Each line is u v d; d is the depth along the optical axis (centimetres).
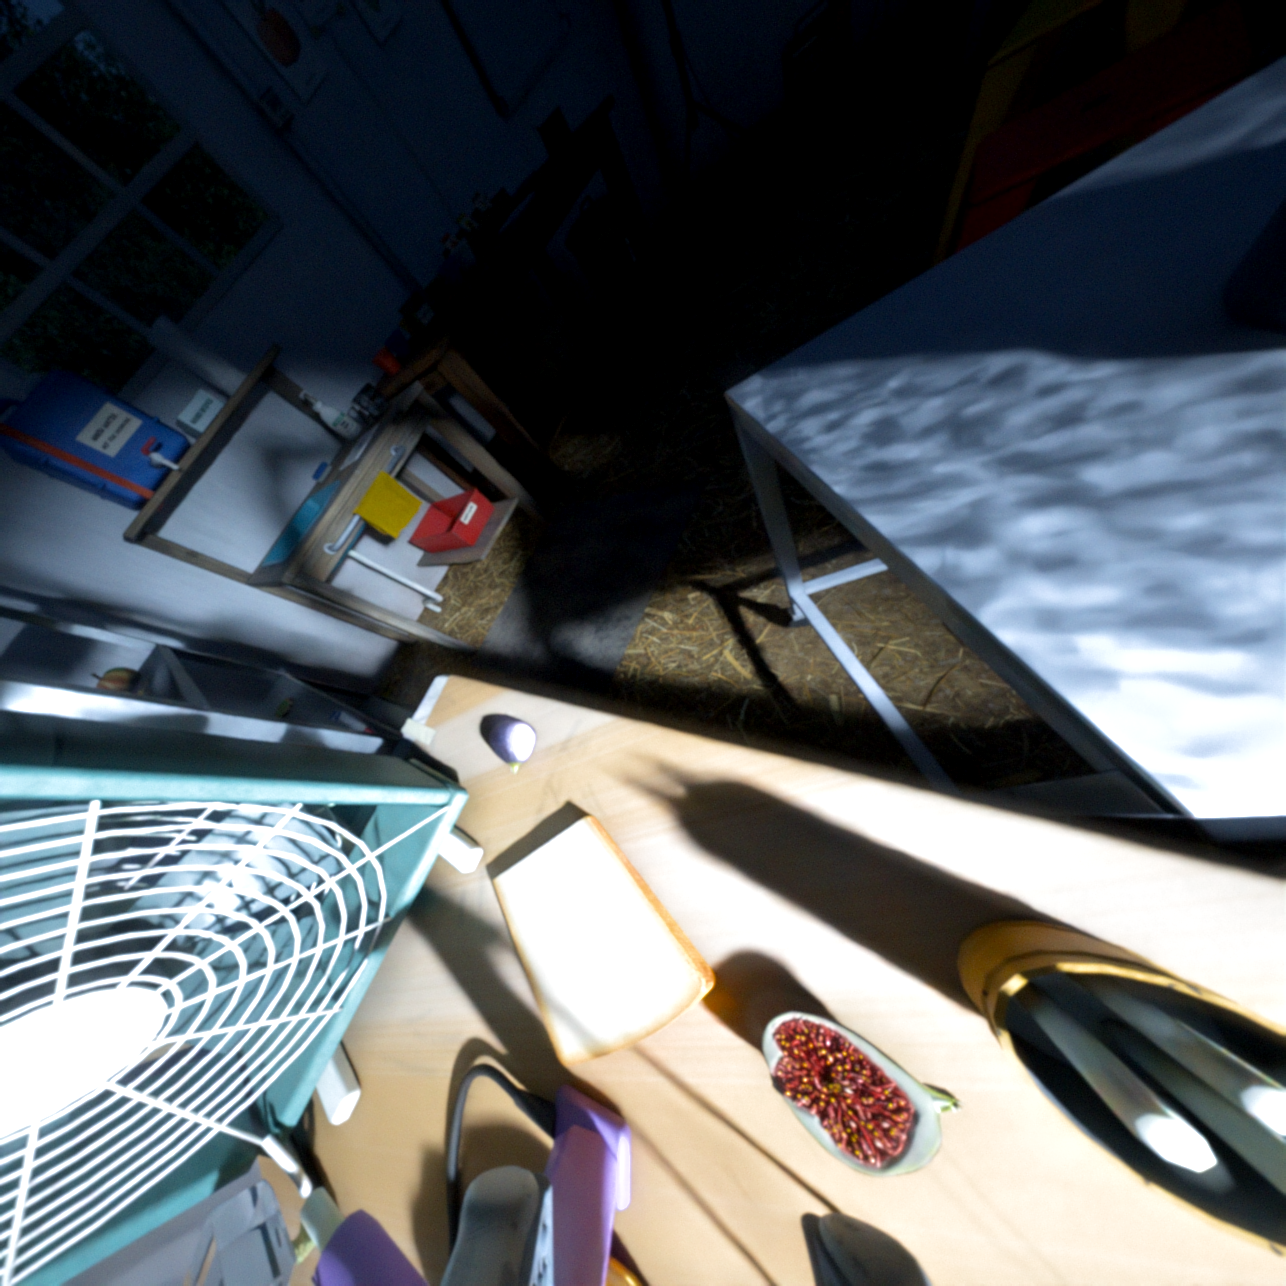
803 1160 17.3
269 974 26.7
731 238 201.7
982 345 28.9
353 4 139.6
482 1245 5.3
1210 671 16.8
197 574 146.7
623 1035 21.7
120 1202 25.0
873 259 136.0
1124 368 23.3
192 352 119.0
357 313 162.5
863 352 34.9
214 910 23.4
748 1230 17.4
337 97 142.4
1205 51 57.9
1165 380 21.9
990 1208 14.4
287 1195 31.2
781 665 94.0
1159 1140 8.7
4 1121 19.0
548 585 160.9
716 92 229.8
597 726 33.8
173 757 22.7
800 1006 19.5
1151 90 60.1
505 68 178.3
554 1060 24.6
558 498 187.5
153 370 126.9
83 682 133.0
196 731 44.8
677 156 258.7
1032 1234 13.8
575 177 150.1
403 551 200.6
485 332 139.6
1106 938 15.5
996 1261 13.9
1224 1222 9.2
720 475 132.9
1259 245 20.1
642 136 244.6
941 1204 15.0
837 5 176.4
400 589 204.2
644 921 23.7
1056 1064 14.4
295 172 139.6
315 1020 32.8
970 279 31.9
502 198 160.3
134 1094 22.7
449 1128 26.4
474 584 197.9
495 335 207.3
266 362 127.7
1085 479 22.0
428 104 162.6
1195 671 17.0
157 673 76.5
